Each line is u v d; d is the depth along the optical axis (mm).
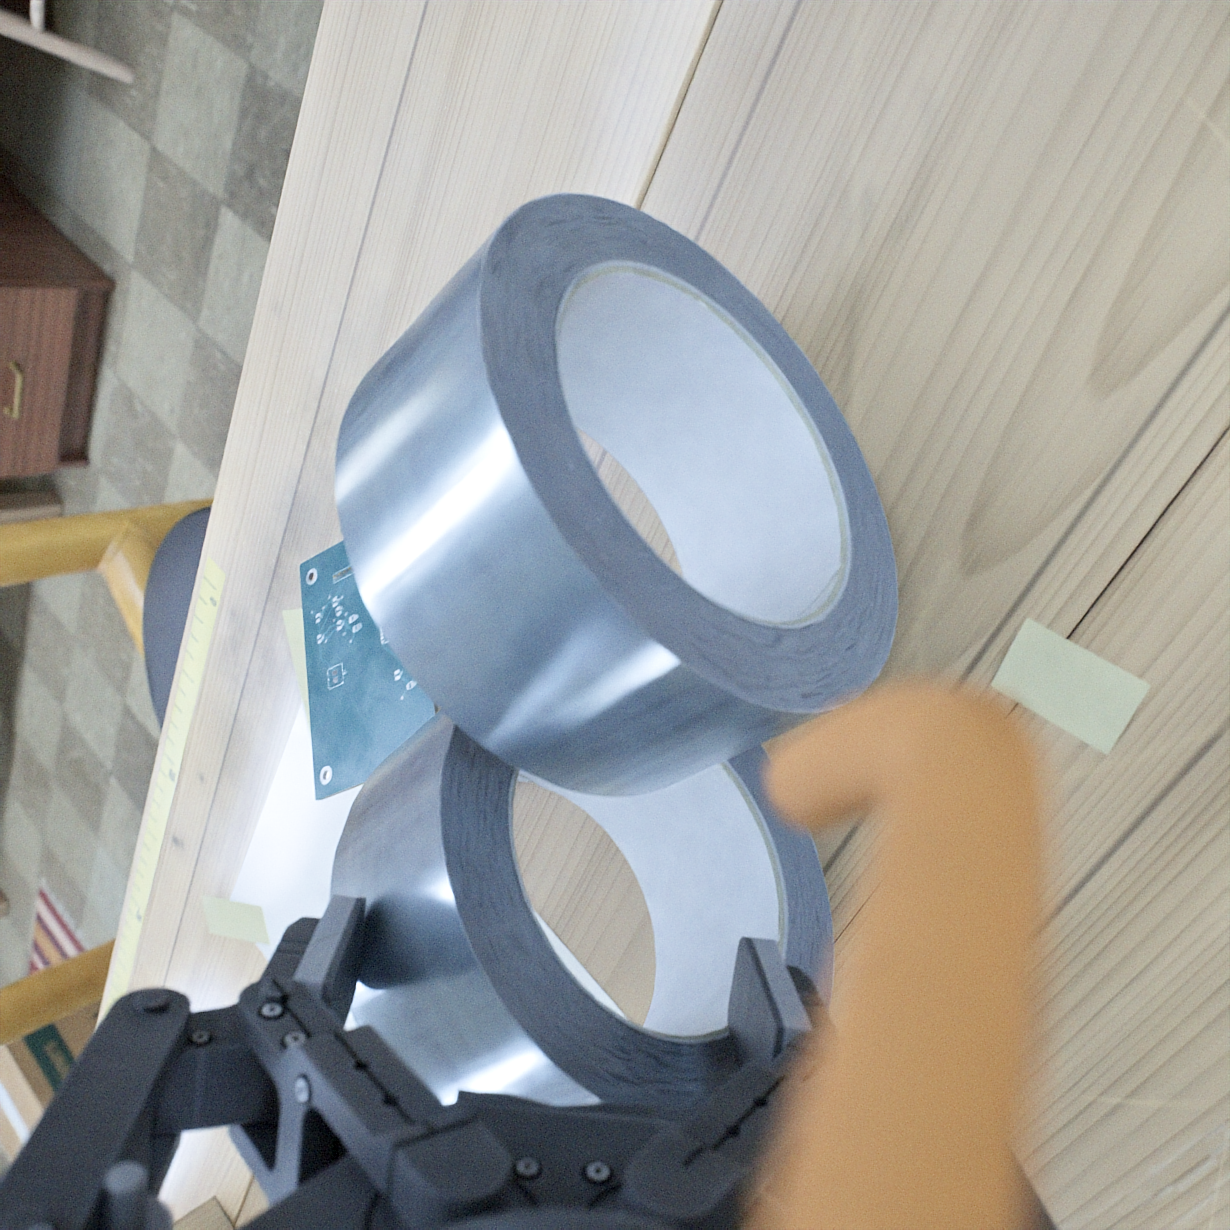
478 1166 134
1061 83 210
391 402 192
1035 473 228
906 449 245
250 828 456
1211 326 203
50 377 2097
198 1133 548
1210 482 209
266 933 464
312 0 1605
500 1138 152
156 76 1880
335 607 362
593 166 281
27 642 2678
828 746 60
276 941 460
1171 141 201
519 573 173
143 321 2062
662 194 270
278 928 457
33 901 2999
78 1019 2074
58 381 2115
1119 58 204
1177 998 232
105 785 2571
